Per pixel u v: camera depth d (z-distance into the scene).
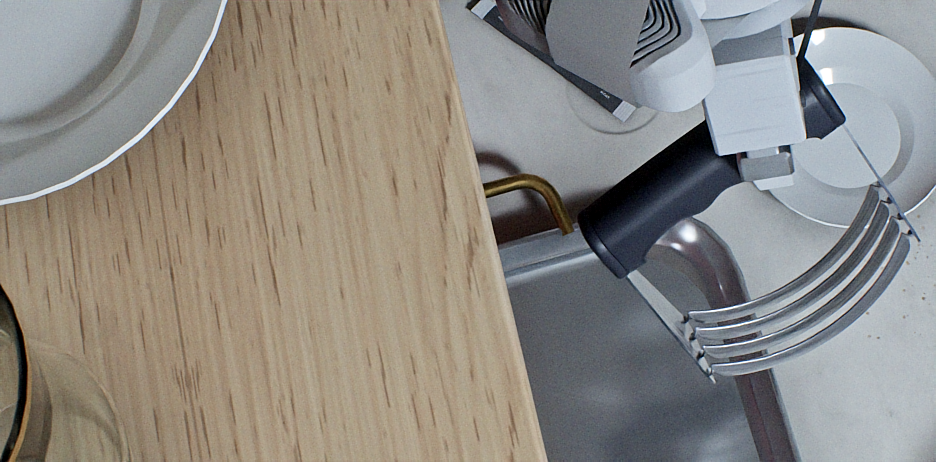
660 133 0.820
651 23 0.467
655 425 0.761
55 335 0.355
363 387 0.342
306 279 0.352
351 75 0.370
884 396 0.755
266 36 0.377
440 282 0.348
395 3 0.376
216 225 0.360
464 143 0.360
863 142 0.800
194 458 0.340
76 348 0.353
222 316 0.352
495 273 0.348
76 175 0.350
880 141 0.799
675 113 0.823
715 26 0.490
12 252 0.364
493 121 0.834
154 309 0.354
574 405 0.770
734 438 0.754
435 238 0.352
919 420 0.748
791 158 0.528
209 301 0.353
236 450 0.340
